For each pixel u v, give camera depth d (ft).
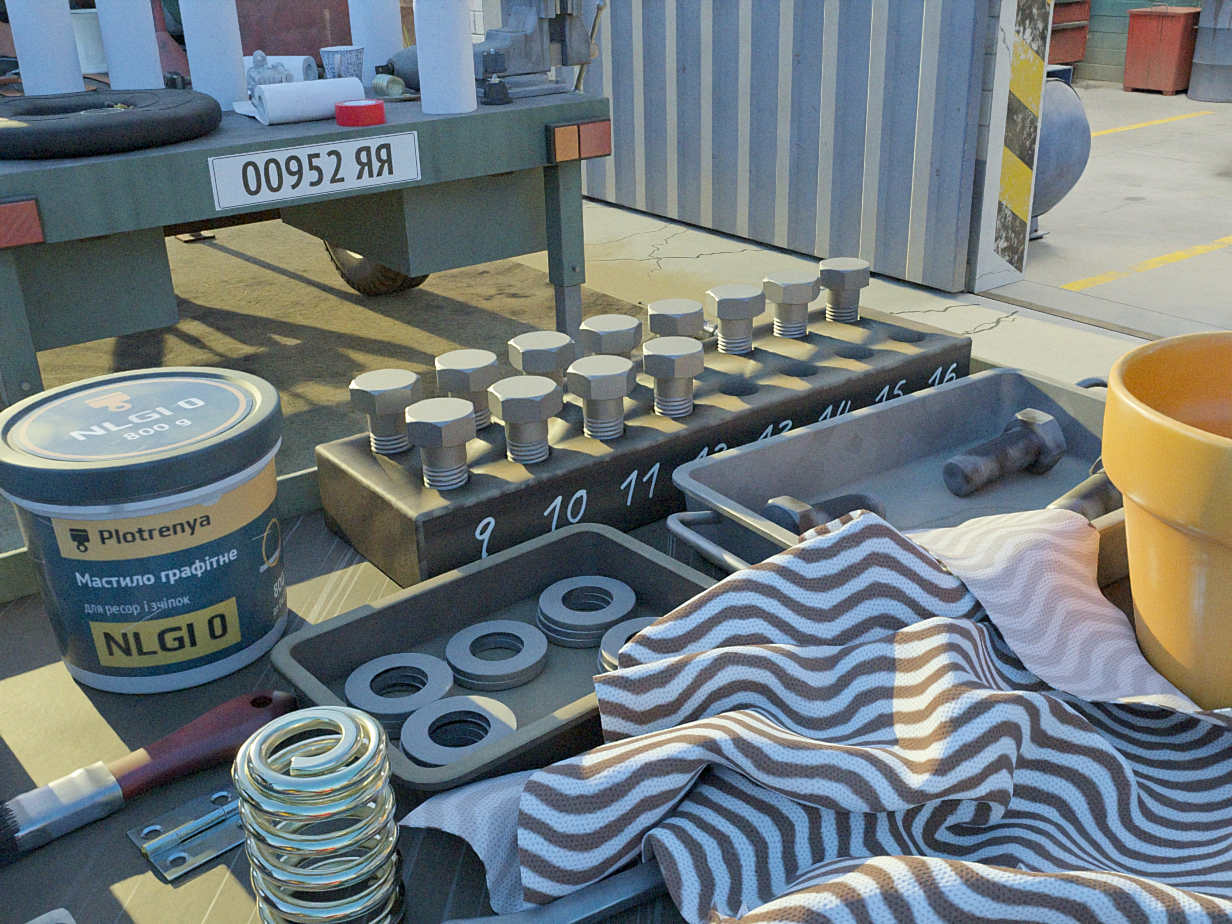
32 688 1.767
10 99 7.591
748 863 1.330
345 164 7.515
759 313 2.512
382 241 8.882
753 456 2.114
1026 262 13.647
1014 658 1.643
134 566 1.647
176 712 1.704
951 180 12.066
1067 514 1.811
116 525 1.616
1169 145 19.841
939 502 2.219
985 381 2.407
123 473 1.571
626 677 1.478
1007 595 1.663
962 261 12.340
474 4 18.792
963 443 2.413
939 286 12.541
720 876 1.305
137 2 8.280
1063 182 13.410
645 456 2.130
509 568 1.873
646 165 15.807
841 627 1.585
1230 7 23.133
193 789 1.552
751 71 13.827
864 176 12.876
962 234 12.210
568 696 1.698
